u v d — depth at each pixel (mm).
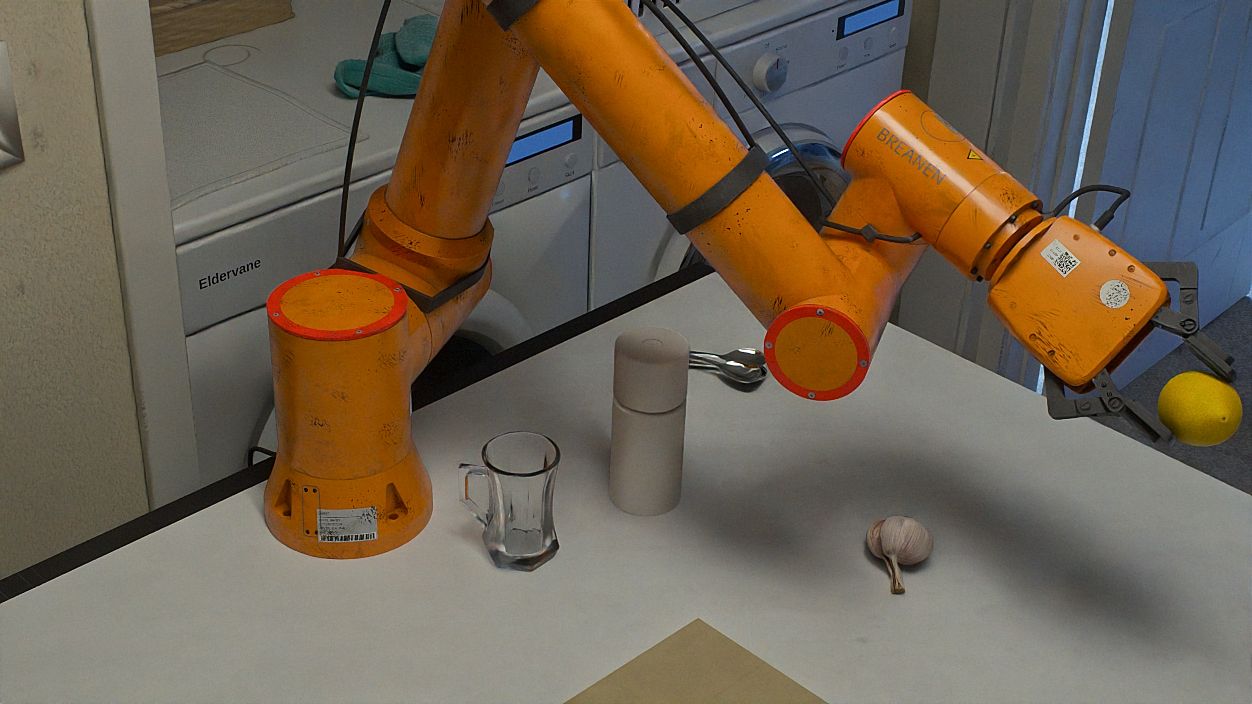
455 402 1743
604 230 2401
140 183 1695
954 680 1420
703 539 1567
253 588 1488
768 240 1288
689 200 1283
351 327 1443
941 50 2871
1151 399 3425
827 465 1672
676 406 1542
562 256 2359
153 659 1408
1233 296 3714
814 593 1508
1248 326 3682
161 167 1705
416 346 1514
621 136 1276
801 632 1464
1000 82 2818
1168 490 1656
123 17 1610
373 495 1514
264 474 1633
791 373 1320
